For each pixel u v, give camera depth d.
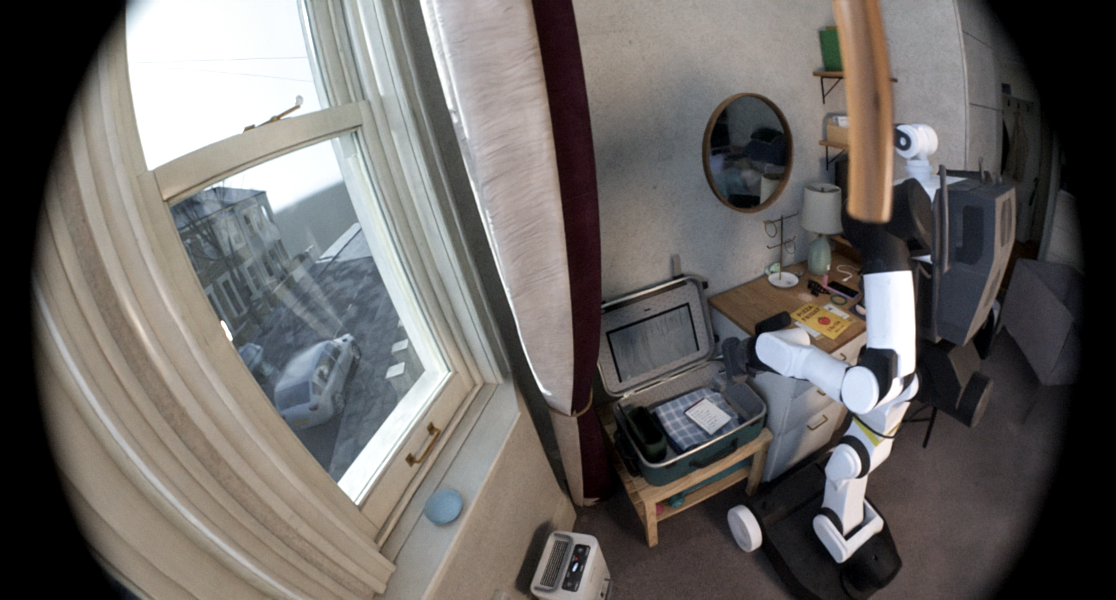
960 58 0.679
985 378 0.398
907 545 0.859
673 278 1.387
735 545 1.218
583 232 0.530
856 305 1.136
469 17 0.257
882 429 0.684
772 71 1.137
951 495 0.900
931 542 0.799
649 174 1.213
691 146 1.204
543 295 0.538
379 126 0.688
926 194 0.369
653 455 1.179
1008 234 0.312
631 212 1.258
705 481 1.353
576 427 1.150
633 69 1.040
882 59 0.068
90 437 0.150
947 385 0.464
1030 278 0.892
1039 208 1.721
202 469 0.280
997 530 0.603
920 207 0.361
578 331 0.691
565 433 1.174
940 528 0.819
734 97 1.124
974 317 0.372
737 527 1.235
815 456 1.433
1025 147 1.608
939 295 0.442
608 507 1.551
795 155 1.326
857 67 0.075
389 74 0.638
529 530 1.158
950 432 1.146
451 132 0.999
